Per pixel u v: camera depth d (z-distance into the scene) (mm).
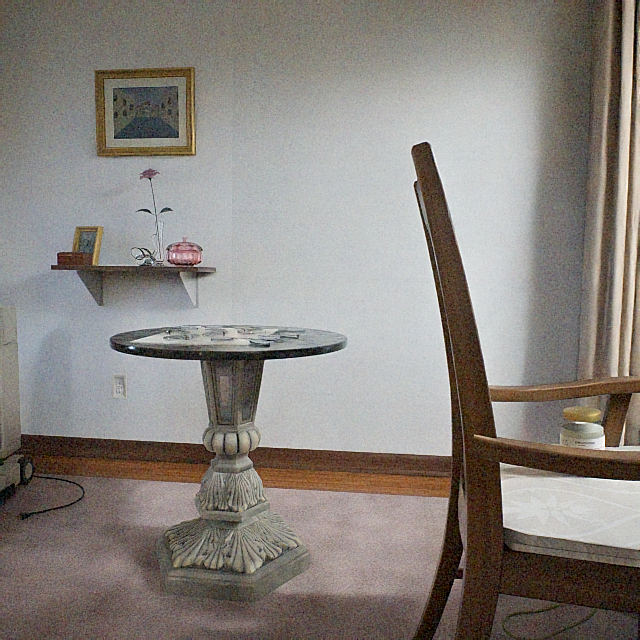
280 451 2520
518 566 853
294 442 2520
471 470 854
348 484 2337
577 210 2310
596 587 824
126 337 1532
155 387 2573
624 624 1386
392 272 2414
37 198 2565
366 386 2465
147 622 1372
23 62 2522
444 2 2303
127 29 2458
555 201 2317
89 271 2455
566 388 1247
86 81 2496
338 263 2436
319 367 2481
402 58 2339
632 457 769
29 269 2596
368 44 2350
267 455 2527
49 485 2234
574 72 2269
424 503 2122
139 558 1680
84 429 2628
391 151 2374
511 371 2391
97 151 2487
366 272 2426
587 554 826
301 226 2441
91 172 2526
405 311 2420
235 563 1491
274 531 1634
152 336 1539
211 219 2483
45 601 1449
